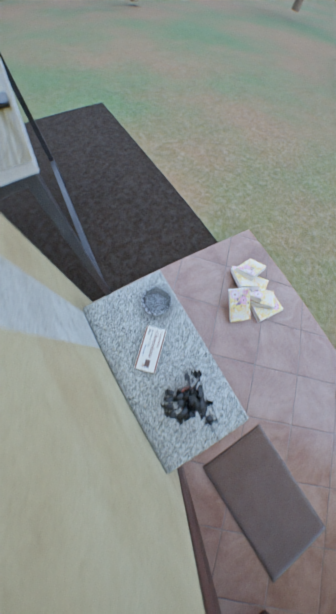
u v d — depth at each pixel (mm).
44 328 328
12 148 338
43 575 110
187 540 387
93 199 1410
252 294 1117
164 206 1423
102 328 671
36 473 154
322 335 1174
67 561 131
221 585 740
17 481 134
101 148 1614
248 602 722
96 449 274
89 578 138
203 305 1185
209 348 1107
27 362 232
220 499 861
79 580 130
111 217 1363
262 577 756
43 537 126
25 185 370
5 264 292
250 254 1325
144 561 215
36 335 288
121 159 1575
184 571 291
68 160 1543
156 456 559
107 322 679
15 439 154
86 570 140
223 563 769
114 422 407
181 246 1318
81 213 1361
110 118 1783
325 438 976
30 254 427
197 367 651
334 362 1121
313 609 720
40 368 253
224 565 767
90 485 212
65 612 108
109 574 158
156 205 1422
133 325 682
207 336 1128
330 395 1055
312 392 1056
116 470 291
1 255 292
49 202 435
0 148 337
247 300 1102
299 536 809
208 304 1189
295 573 765
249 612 709
